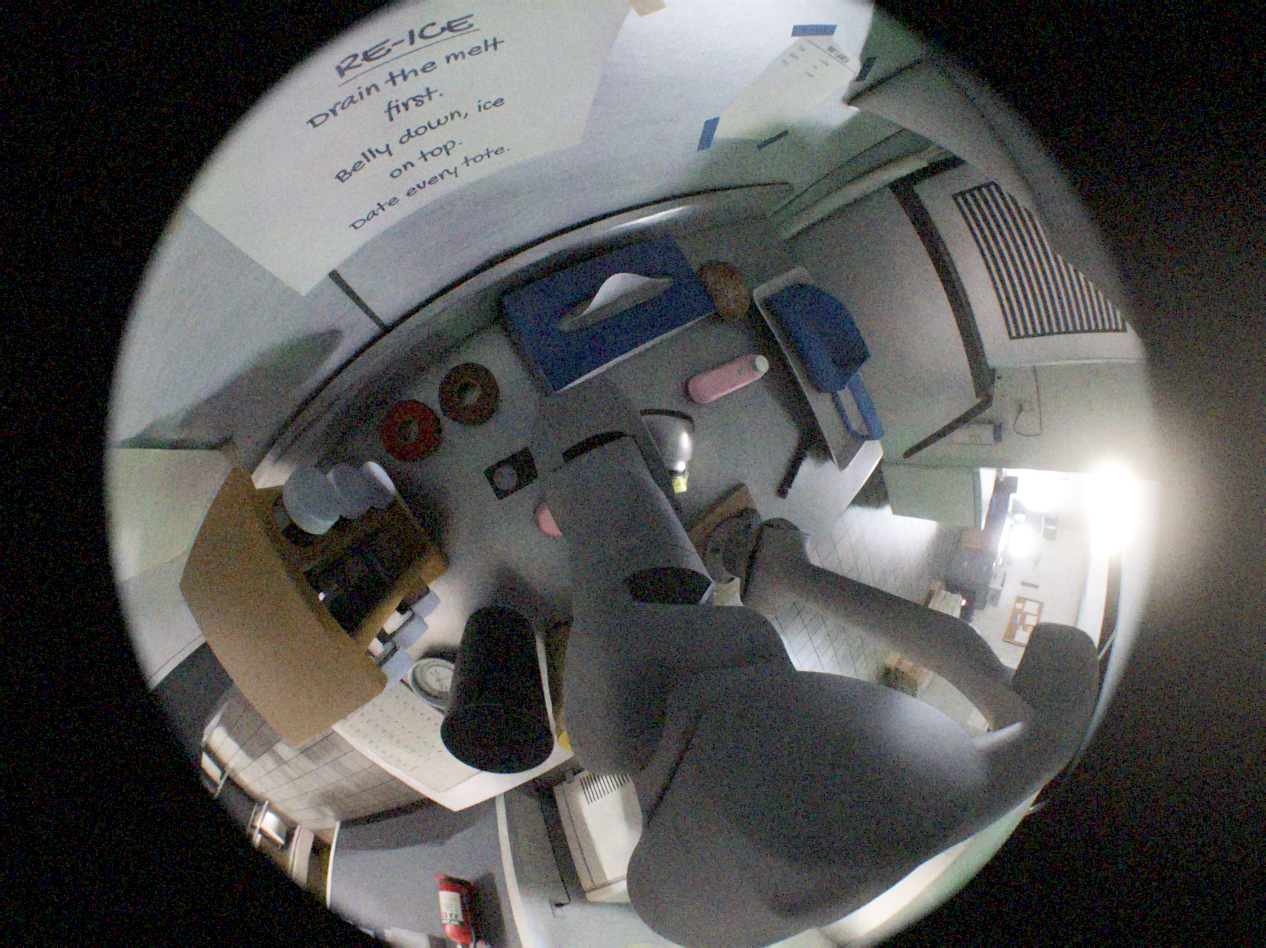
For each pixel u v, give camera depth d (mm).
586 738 75
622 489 173
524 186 190
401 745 325
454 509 368
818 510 570
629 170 238
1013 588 2131
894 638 181
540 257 290
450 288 271
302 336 151
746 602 381
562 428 232
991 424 956
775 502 529
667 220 359
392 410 311
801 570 322
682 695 73
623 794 1072
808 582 301
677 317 371
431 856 582
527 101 97
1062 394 473
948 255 432
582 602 122
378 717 315
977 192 226
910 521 2286
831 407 567
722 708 52
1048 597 1475
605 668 78
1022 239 193
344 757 867
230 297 60
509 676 247
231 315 69
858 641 2121
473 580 378
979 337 491
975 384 520
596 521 155
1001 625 1979
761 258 504
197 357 55
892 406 829
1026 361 373
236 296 64
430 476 355
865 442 576
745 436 500
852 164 373
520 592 399
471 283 269
